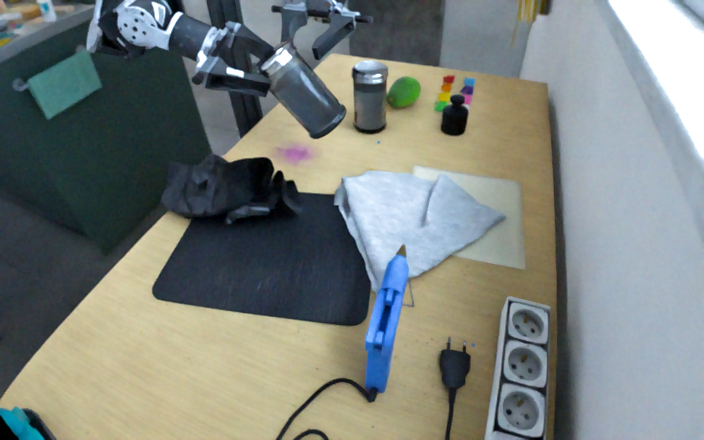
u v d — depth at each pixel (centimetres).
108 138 141.4
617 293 35.6
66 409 38.6
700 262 23.2
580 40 75.6
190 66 295.0
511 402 38.0
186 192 60.4
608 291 38.0
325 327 48.1
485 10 209.5
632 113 41.5
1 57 96.1
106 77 135.0
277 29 263.7
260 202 62.9
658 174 32.4
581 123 63.8
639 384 26.7
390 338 36.6
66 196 128.2
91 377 42.0
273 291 51.9
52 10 109.2
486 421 38.7
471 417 39.2
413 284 52.8
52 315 127.2
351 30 60.9
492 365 43.6
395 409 40.2
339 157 75.8
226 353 45.3
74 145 127.9
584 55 70.0
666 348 24.6
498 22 211.0
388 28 232.7
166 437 37.4
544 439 33.9
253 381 42.7
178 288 52.2
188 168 62.3
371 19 59.8
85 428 37.2
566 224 60.5
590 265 45.3
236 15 85.5
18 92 105.1
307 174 71.8
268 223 61.8
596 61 60.8
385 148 77.9
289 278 53.6
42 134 115.6
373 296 51.5
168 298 50.9
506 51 219.2
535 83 99.5
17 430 30.6
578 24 80.0
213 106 244.0
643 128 37.7
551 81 104.0
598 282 41.4
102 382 41.7
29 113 109.9
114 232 152.1
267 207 61.4
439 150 77.0
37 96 106.3
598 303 39.8
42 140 116.0
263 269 54.8
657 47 38.2
